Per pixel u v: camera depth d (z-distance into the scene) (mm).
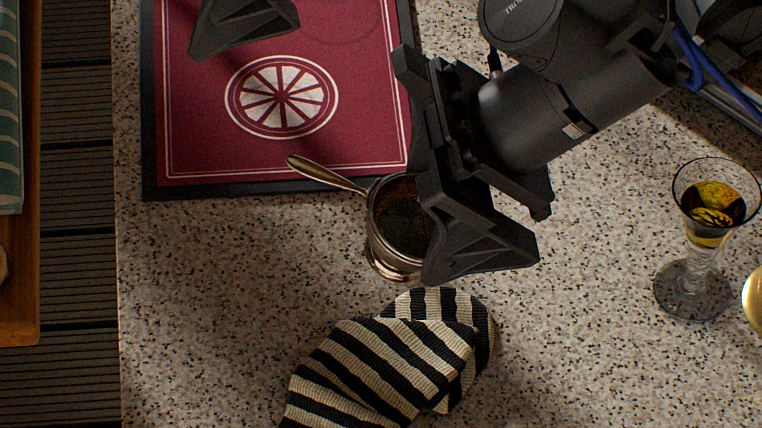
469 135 1082
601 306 1401
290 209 1448
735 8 1016
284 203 1451
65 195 2646
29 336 1764
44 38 2828
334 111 1504
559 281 1414
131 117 1499
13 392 2442
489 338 1377
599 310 1399
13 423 2415
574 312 1397
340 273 1412
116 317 2521
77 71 2790
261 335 1376
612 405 1349
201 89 1514
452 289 1402
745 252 1437
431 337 1363
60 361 2476
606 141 1500
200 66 1529
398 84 1524
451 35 1565
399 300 1395
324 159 1473
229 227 1435
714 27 1020
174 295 1395
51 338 2496
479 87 1119
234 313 1387
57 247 2589
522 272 1418
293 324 1383
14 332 1757
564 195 1465
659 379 1363
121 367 1355
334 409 1313
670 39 1033
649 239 1441
